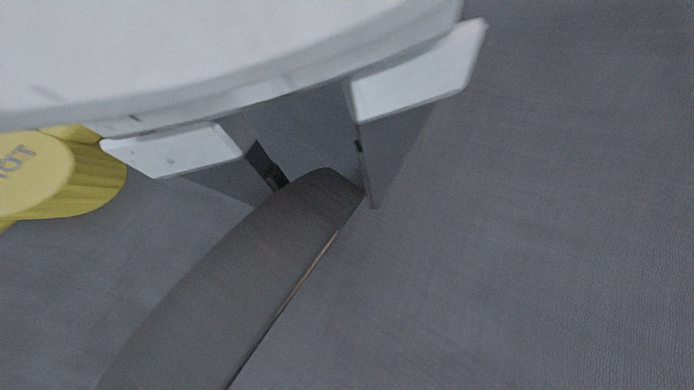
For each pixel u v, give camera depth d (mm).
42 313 133
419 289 113
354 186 66
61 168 128
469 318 108
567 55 132
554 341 105
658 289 106
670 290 106
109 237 139
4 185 128
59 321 131
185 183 142
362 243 121
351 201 53
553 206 115
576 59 131
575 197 116
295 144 140
